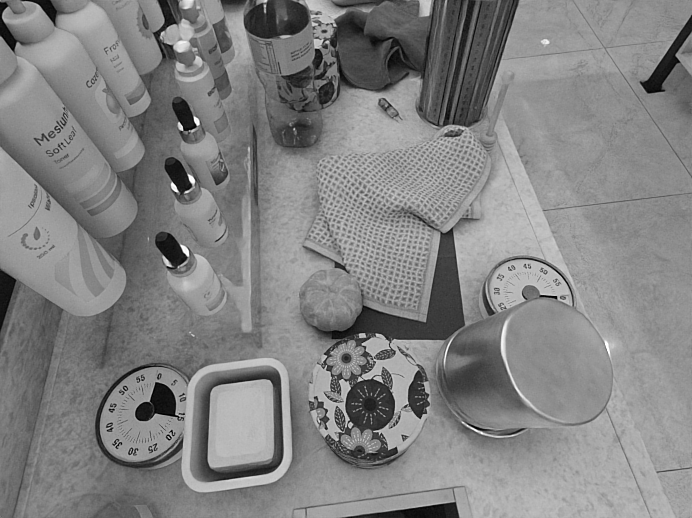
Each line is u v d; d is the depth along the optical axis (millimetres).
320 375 307
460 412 341
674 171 1565
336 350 316
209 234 393
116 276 330
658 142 1637
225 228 409
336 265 451
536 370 277
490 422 323
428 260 446
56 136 284
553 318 296
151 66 474
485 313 408
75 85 327
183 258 317
